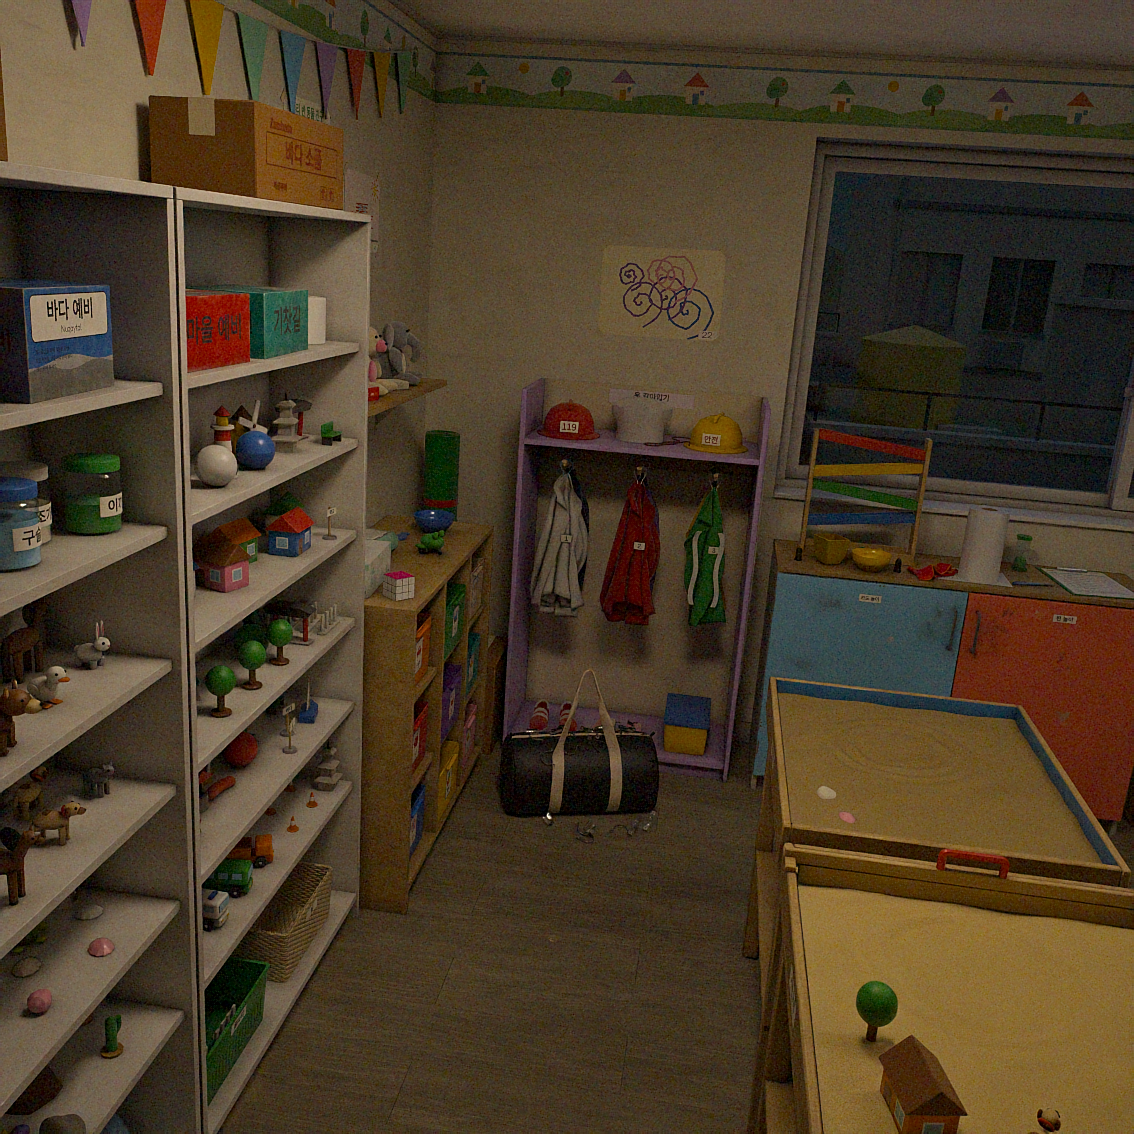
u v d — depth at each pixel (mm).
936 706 2621
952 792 2212
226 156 1879
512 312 3825
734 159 3589
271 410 2537
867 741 2427
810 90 3502
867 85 3474
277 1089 2279
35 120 1628
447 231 3785
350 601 2635
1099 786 3538
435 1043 2442
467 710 3691
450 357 3899
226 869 2234
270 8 2368
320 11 2638
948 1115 1290
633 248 3708
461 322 3860
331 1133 2177
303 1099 2257
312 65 2626
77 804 1590
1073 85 3389
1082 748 3514
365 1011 2528
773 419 3790
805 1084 1343
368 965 2690
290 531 2312
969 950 1694
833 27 3102
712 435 3538
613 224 3698
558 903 3003
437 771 3114
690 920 2967
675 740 3807
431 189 3744
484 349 3874
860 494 3642
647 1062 2430
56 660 1698
